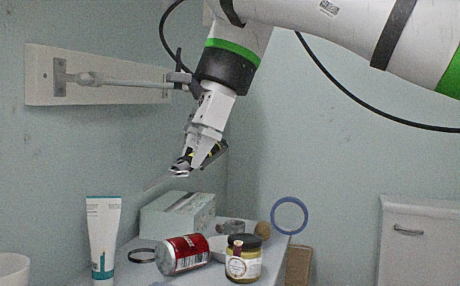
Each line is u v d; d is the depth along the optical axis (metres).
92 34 0.771
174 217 0.952
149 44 1.005
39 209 0.668
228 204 1.895
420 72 0.513
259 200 1.858
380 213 1.641
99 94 0.770
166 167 1.171
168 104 1.149
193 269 0.818
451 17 0.478
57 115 0.692
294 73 1.761
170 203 1.032
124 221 0.953
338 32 0.550
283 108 1.788
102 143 0.835
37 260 0.673
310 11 0.552
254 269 0.755
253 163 1.846
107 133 0.850
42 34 0.642
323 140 1.762
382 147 1.709
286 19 0.576
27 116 0.625
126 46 0.898
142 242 0.950
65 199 0.732
